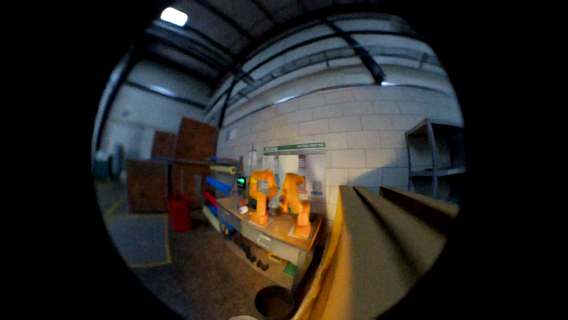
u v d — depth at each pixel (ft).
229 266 2.382
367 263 0.196
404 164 1.732
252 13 3.996
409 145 1.616
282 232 2.132
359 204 1.055
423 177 1.097
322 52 2.794
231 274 1.977
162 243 1.608
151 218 2.508
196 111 15.543
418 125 0.971
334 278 0.904
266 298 1.110
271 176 2.969
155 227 2.157
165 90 8.448
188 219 4.028
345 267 0.232
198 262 1.918
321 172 3.481
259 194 2.687
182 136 6.009
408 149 1.604
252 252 3.192
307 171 3.788
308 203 2.139
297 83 4.587
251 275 2.165
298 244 1.642
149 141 7.735
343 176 3.063
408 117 1.568
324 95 3.717
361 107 2.802
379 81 2.172
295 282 1.396
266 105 5.597
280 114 4.946
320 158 3.566
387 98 2.087
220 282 1.409
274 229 2.195
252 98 6.685
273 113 5.237
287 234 2.044
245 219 2.648
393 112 1.994
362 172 2.691
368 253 0.259
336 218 2.732
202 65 11.374
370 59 1.994
